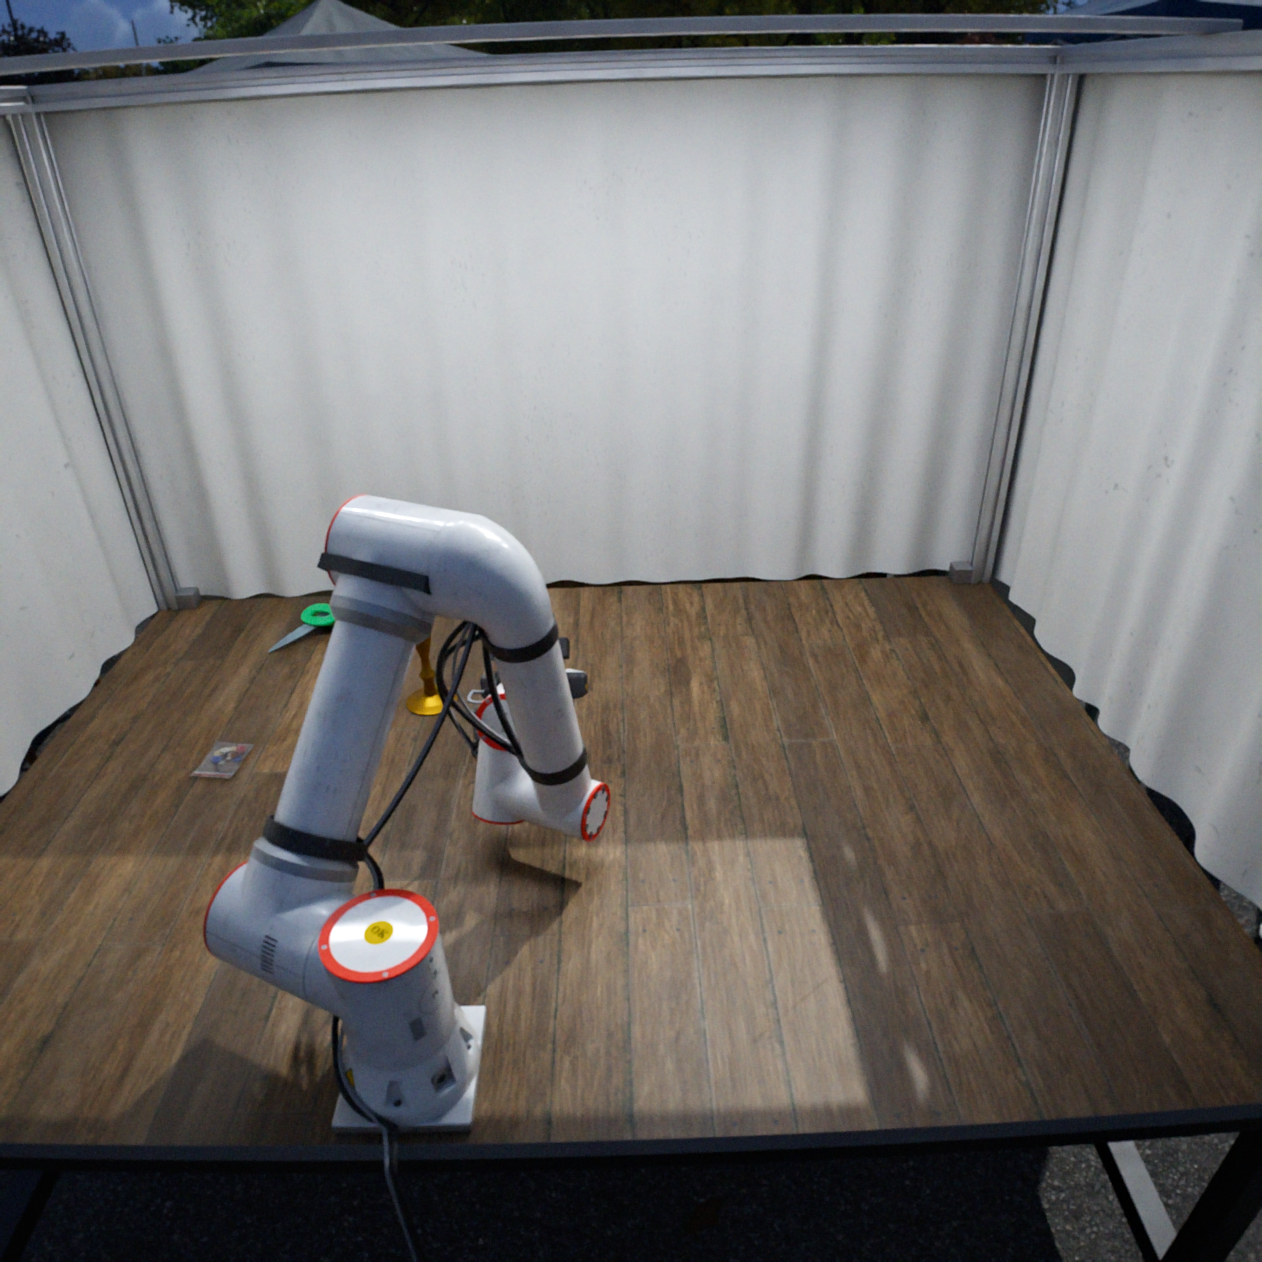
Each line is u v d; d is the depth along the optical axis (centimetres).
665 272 167.5
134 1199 155.6
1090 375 155.3
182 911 121.6
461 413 180.2
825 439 185.0
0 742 143.2
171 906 122.4
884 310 170.8
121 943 117.0
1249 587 115.1
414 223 162.7
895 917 117.8
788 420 181.2
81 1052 103.0
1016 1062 99.3
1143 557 139.6
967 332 174.4
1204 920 115.0
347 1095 93.8
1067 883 121.6
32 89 144.2
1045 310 166.9
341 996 86.6
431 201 160.3
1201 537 123.8
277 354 174.3
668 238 164.5
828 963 111.9
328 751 95.6
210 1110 96.8
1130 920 115.7
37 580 154.3
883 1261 144.8
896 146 156.4
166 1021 106.7
